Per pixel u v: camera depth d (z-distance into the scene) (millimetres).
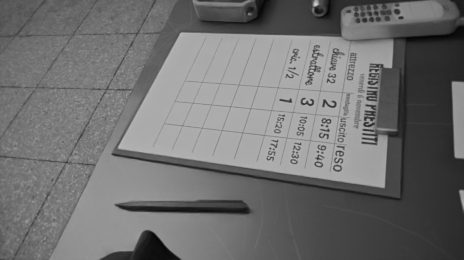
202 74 500
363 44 475
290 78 463
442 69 432
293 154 395
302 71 467
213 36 546
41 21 2282
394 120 385
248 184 389
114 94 1735
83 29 2132
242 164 400
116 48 1956
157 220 384
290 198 370
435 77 427
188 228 372
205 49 531
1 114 1807
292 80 461
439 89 416
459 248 312
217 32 552
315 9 532
